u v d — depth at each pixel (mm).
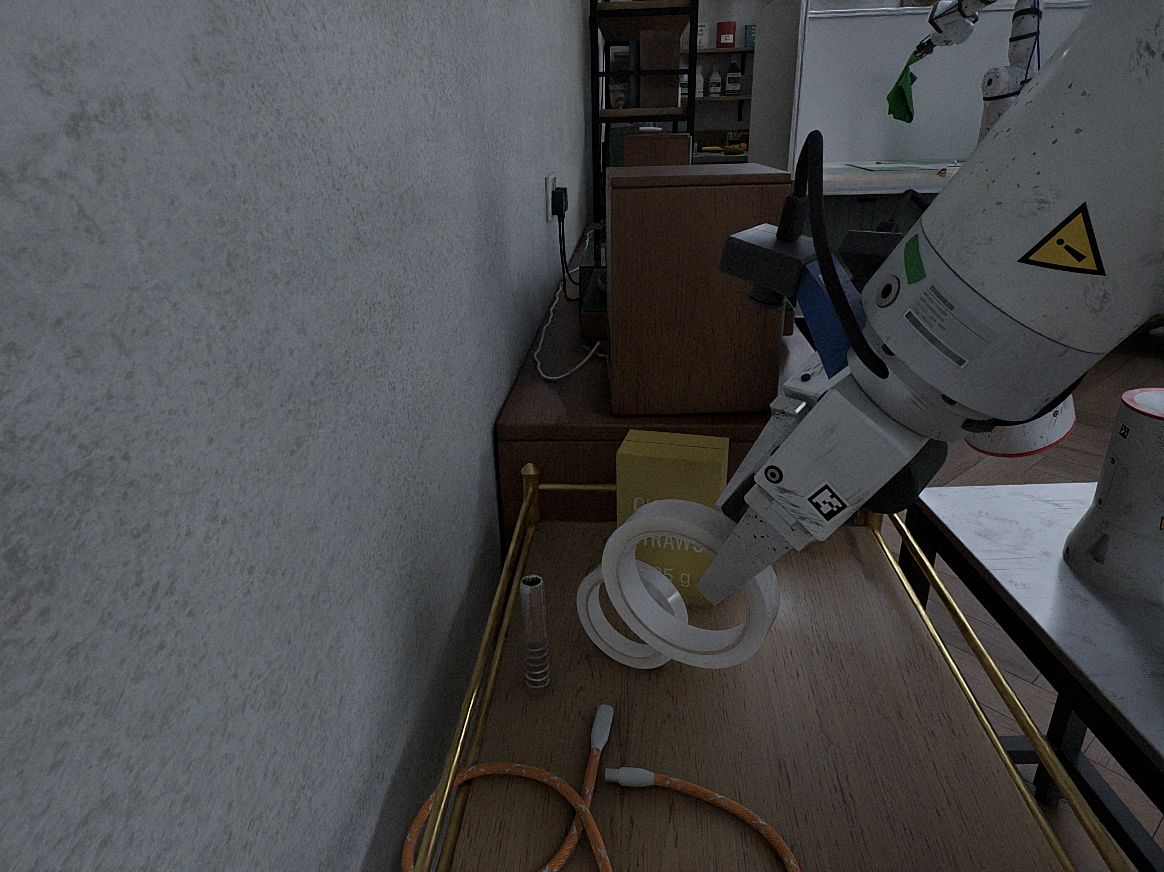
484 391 915
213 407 330
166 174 297
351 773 493
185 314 309
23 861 230
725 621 730
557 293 1617
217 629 334
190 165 312
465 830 524
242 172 353
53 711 241
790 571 806
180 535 307
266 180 376
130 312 276
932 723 604
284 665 398
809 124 4480
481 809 539
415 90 627
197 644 319
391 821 575
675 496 714
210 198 327
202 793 324
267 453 378
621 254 872
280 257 391
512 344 1120
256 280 366
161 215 294
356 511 498
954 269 248
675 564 744
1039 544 973
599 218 2725
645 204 850
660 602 629
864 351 283
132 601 278
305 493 422
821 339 312
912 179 3369
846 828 518
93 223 257
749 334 910
